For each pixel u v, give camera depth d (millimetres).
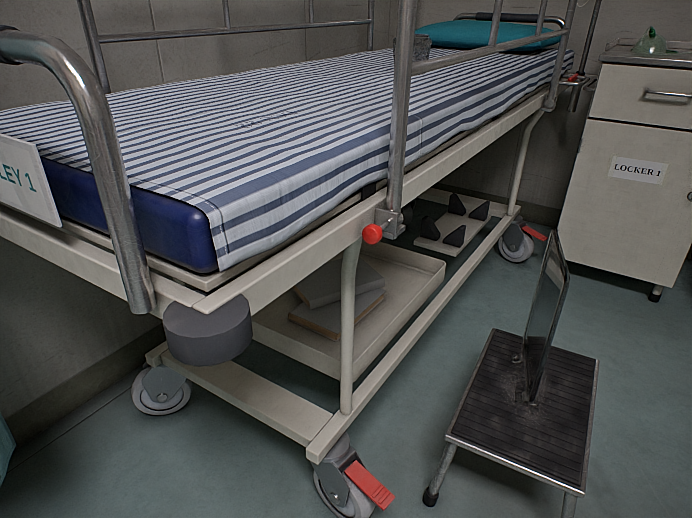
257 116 727
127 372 1345
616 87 1474
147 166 518
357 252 708
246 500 1022
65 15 950
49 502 1010
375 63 1314
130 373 1354
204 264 443
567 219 1723
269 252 520
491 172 2310
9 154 486
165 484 1052
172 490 1039
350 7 1748
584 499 1037
